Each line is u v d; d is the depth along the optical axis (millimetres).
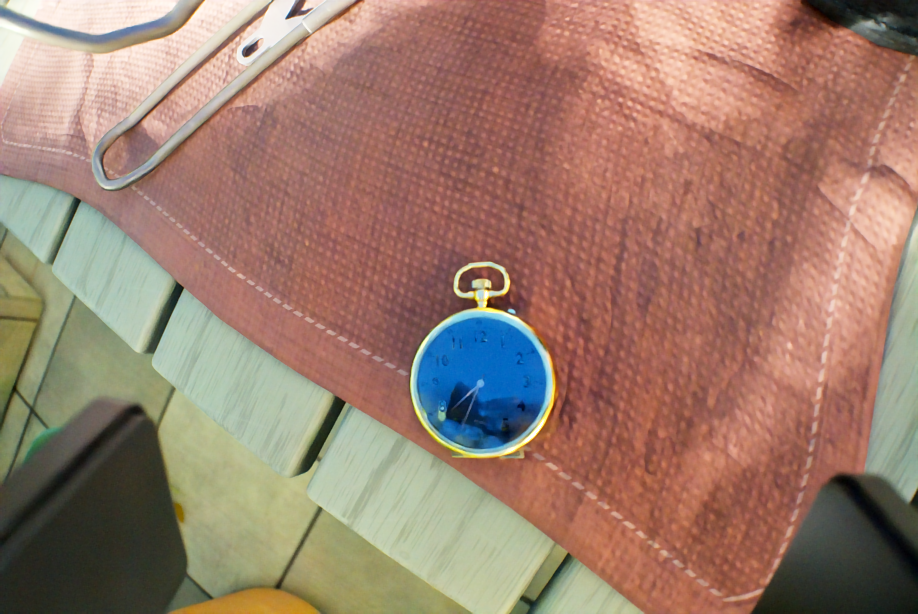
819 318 103
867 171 100
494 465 119
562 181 121
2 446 1181
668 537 108
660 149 116
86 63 177
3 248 1253
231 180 150
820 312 103
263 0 147
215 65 157
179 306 152
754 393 105
